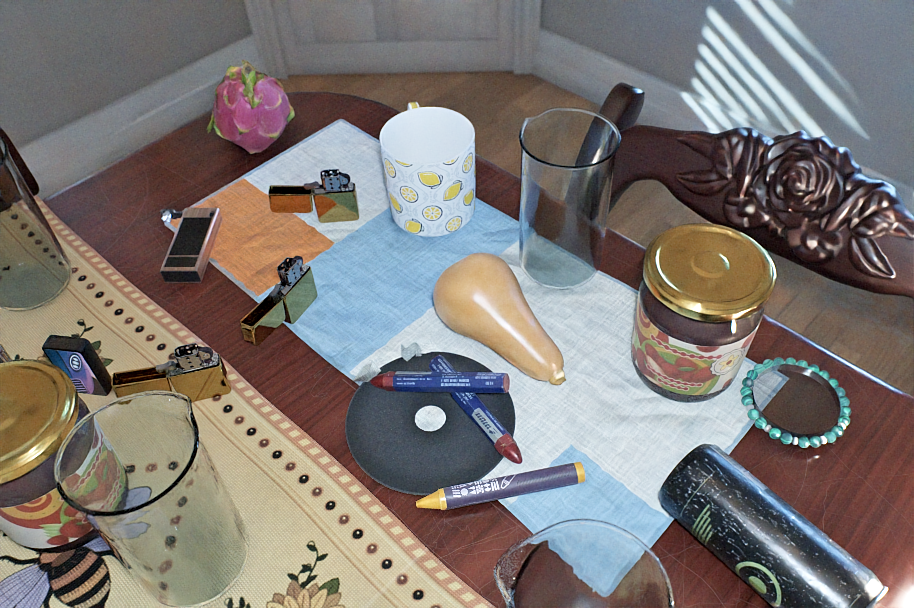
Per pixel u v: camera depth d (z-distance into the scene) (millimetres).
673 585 499
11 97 1813
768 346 621
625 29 1970
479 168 779
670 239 545
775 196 644
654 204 1870
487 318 588
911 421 571
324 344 637
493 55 2235
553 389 600
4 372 489
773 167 640
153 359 632
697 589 496
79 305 674
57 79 1868
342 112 850
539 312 651
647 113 2041
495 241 709
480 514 535
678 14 1840
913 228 596
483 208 738
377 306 662
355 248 709
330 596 500
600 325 640
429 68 2270
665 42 1908
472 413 574
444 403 593
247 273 693
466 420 583
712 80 1876
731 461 500
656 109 2013
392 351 629
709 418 578
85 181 788
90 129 1976
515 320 588
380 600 497
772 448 561
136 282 692
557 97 2173
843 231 628
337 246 712
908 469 546
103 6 1861
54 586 511
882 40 1551
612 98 722
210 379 588
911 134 1616
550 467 542
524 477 535
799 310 1639
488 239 711
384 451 568
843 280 640
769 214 654
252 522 536
